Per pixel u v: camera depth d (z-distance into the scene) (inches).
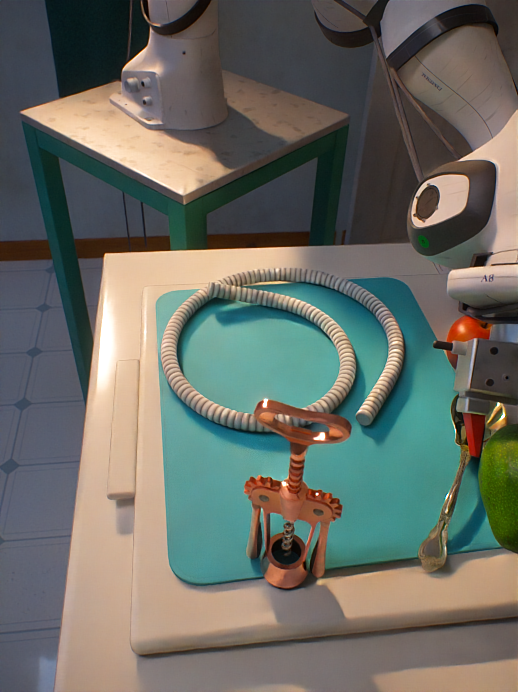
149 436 24.33
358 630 19.47
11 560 59.77
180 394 25.14
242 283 30.92
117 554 21.59
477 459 23.84
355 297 30.42
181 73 40.13
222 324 29.13
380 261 35.16
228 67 80.34
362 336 28.84
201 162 38.71
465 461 22.77
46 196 46.81
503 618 20.40
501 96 25.71
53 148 42.83
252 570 20.22
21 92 79.56
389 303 30.71
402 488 22.75
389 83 26.57
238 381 26.45
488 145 21.42
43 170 45.31
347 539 21.16
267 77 81.73
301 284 31.61
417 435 24.61
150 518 21.68
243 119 43.69
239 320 29.38
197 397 24.75
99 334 29.97
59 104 44.52
